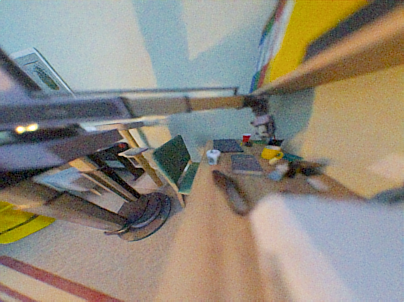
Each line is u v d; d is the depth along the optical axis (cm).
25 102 25.1
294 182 38.6
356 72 28.6
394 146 25.8
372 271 9.1
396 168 25.0
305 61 25.9
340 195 31.8
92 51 68.6
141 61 68.2
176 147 65.1
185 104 34.7
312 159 47.8
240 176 44.3
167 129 104.4
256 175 44.0
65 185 92.7
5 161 26.5
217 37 55.5
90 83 83.8
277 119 76.2
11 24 65.3
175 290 16.9
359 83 32.4
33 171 33.4
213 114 85.9
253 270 18.4
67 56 72.9
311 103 48.9
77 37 64.7
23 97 35.0
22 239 76.1
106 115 30.8
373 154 29.2
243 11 48.5
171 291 16.9
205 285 17.2
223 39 55.7
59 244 71.3
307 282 10.2
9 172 29.2
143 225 75.3
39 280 55.2
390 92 26.6
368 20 15.1
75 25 61.0
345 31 17.8
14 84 32.6
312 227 12.7
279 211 15.4
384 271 9.0
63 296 49.6
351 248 10.6
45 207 37.5
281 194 33.8
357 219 13.1
